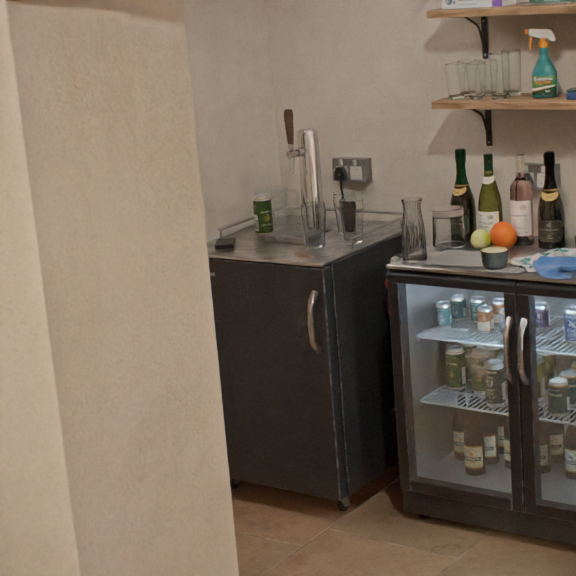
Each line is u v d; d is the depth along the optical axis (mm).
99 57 1795
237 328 4642
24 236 1739
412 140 4858
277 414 4635
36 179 1719
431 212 4888
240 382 4696
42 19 1705
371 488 4884
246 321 4611
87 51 1776
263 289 4532
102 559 1880
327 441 4538
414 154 4868
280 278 4479
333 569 4285
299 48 5038
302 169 4764
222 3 4860
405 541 4439
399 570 4242
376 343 4681
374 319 4657
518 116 4596
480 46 4612
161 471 1970
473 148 4725
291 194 5229
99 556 1874
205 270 2017
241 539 4554
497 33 4563
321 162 5110
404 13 4748
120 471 1896
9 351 1812
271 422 4660
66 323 1784
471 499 4407
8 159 1720
